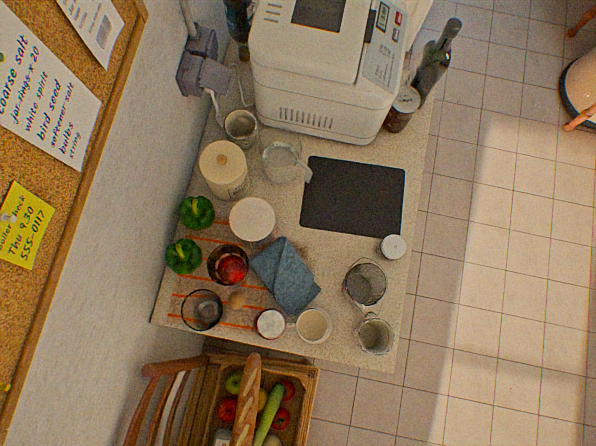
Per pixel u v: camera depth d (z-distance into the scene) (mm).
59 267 530
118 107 626
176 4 759
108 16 520
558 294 1928
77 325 642
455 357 1843
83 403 722
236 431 1166
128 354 895
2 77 379
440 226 1973
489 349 1857
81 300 638
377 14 884
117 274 750
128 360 902
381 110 918
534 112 2132
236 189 985
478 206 2004
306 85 875
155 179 837
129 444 913
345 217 1061
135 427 928
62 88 466
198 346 1690
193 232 1032
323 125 1038
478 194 2018
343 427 1757
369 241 1053
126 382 919
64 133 486
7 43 376
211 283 1007
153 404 1185
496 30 2230
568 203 2030
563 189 2045
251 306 999
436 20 2225
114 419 893
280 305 981
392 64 894
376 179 1088
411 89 1028
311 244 1044
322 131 1058
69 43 466
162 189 889
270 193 1068
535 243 1977
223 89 852
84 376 704
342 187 1078
